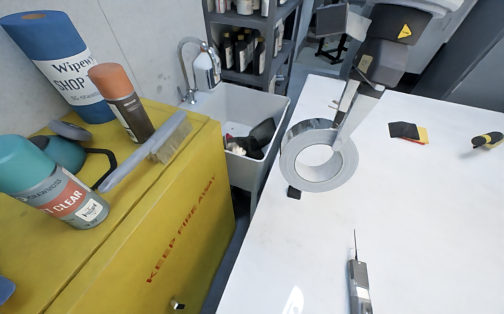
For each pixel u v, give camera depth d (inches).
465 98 45.84
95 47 23.96
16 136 9.77
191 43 40.48
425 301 18.87
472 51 42.48
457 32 49.51
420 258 21.49
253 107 51.45
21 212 14.94
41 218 14.70
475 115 41.03
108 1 23.87
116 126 21.99
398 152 32.55
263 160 32.68
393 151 32.66
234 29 50.12
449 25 47.47
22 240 13.62
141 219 15.21
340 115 12.54
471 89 44.18
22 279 12.12
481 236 23.46
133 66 29.51
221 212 35.80
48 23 15.21
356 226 23.63
